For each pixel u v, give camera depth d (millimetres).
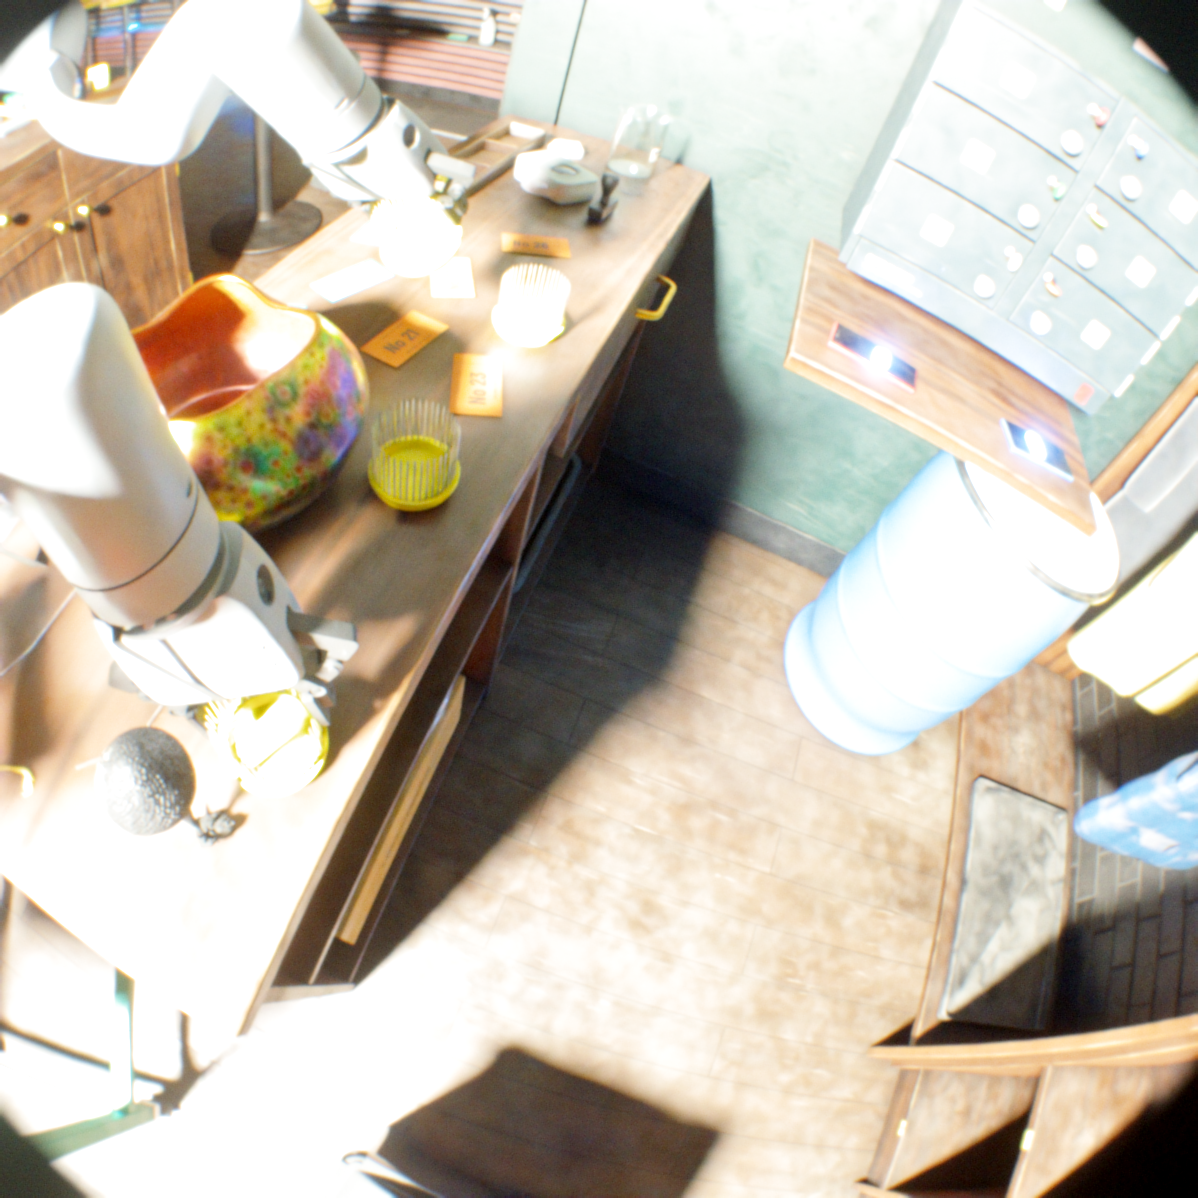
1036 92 590
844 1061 1175
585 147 1085
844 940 1334
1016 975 1211
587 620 1643
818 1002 1247
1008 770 1518
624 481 1861
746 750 1546
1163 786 773
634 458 1789
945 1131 991
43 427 165
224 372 583
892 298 1098
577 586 1687
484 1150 971
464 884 1263
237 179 2489
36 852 352
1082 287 780
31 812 365
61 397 165
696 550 1826
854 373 914
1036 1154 661
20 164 905
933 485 1176
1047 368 914
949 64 621
